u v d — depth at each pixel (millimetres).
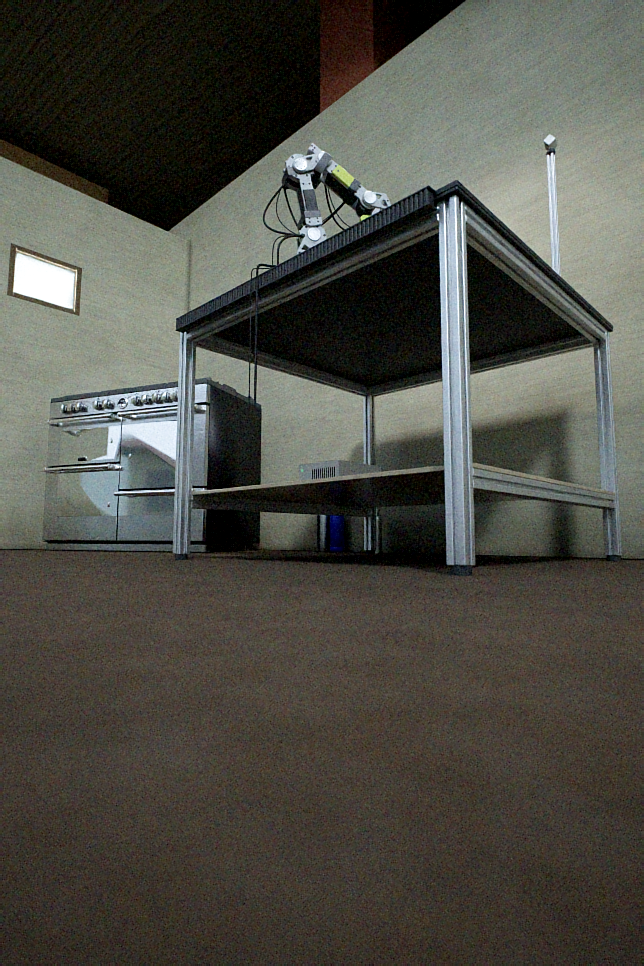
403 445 2733
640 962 93
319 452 3157
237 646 364
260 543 3470
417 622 471
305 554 2504
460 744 191
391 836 132
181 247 4358
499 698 247
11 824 137
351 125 3192
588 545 2074
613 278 2089
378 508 2671
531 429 2270
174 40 4139
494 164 2497
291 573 1130
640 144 2060
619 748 188
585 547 2081
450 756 181
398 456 2749
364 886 113
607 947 96
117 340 3907
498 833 133
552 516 2179
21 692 254
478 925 102
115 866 120
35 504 3429
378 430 2856
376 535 2643
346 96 3244
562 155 2273
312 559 1900
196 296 4284
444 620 483
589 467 2095
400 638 395
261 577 1011
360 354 2174
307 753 183
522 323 1857
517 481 1276
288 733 202
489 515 2372
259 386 3613
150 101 4510
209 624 457
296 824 137
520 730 205
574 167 2233
